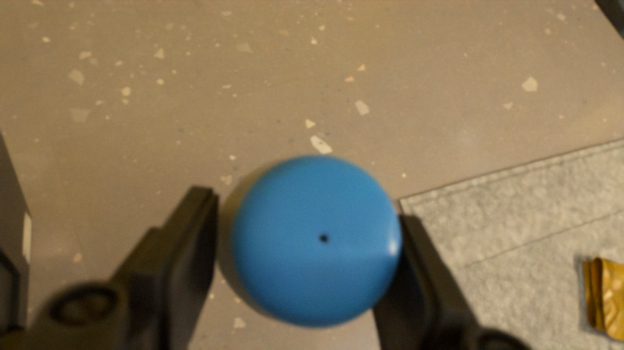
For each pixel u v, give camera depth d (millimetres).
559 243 433
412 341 76
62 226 327
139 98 384
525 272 410
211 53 421
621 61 580
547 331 392
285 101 421
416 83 473
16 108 353
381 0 510
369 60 469
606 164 493
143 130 373
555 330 394
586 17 599
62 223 328
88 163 351
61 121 358
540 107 507
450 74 491
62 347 52
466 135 462
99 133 362
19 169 335
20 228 261
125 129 370
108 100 376
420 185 423
